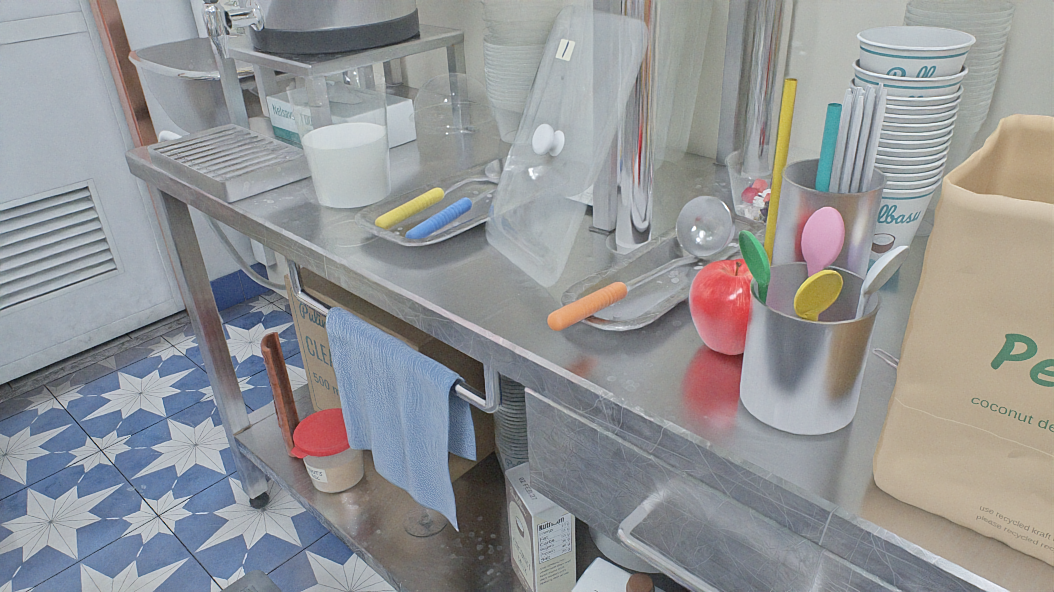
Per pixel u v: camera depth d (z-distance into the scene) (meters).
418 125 1.236
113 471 1.656
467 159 1.085
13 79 1.757
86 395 1.903
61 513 1.553
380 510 1.250
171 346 2.086
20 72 1.762
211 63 1.726
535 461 0.717
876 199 0.616
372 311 1.218
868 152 0.618
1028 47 0.760
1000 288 0.399
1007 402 0.421
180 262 1.253
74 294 2.002
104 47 1.844
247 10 1.021
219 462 1.666
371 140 0.922
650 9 0.693
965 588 0.443
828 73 0.906
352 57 1.016
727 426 0.560
